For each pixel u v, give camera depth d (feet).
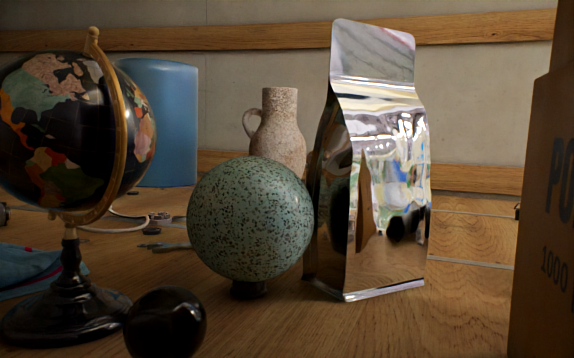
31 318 1.337
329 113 1.789
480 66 4.734
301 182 1.665
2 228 2.660
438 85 4.880
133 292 1.721
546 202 1.039
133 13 6.031
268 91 3.787
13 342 1.283
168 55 5.922
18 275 1.677
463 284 1.976
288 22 5.355
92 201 1.306
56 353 1.256
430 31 4.803
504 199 4.776
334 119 1.804
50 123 1.147
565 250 0.890
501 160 4.751
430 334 1.464
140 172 1.370
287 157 3.728
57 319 1.332
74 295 1.391
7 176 1.197
